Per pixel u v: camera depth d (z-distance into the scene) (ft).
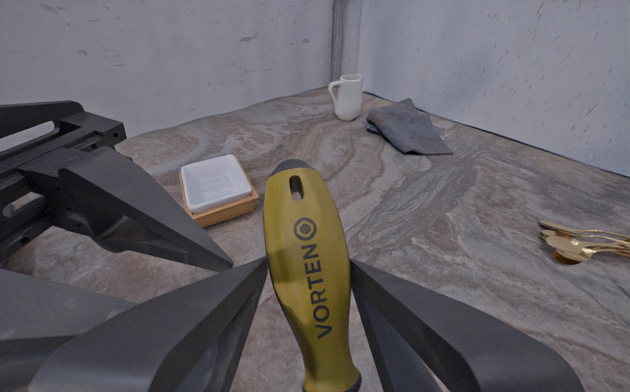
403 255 0.994
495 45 1.602
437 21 1.821
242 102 2.209
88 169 0.303
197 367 0.235
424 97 2.141
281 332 0.771
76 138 0.375
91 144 0.390
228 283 0.246
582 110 1.435
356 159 1.558
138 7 1.466
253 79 2.191
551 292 0.871
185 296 0.208
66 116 0.407
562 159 1.551
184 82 1.850
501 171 1.451
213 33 1.784
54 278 0.919
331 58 2.662
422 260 0.975
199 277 0.920
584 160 1.509
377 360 0.265
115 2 1.392
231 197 1.046
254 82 2.213
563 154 1.580
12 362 0.233
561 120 1.525
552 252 1.003
